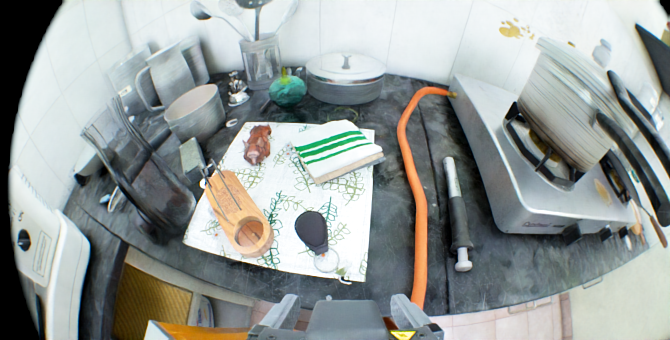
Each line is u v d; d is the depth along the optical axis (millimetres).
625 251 249
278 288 207
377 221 270
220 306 767
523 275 232
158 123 370
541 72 184
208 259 211
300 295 206
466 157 364
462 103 380
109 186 237
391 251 247
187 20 341
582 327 591
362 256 238
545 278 227
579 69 114
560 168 260
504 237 269
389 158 339
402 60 512
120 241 186
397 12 395
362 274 226
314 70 388
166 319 394
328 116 386
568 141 177
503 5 303
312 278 220
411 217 278
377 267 234
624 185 216
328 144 325
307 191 286
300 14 405
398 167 329
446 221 278
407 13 393
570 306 780
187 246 215
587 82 112
